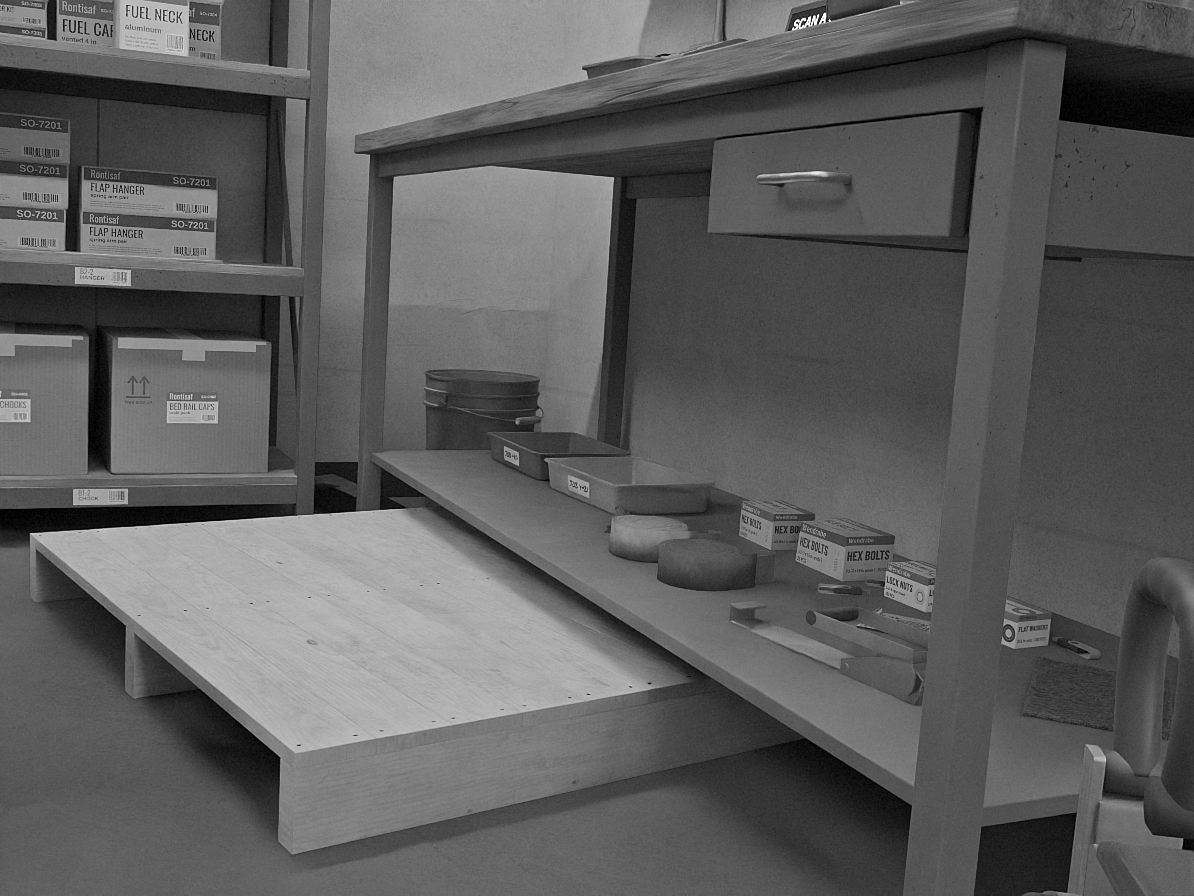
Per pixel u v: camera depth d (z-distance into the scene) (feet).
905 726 4.517
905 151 3.964
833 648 5.351
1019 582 6.614
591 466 8.852
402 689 5.555
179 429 9.597
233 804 5.250
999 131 3.555
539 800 5.477
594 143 6.038
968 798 3.794
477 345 12.008
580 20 11.573
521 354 12.197
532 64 11.813
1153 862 2.158
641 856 5.021
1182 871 2.128
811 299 8.298
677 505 8.078
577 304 11.635
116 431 9.413
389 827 5.081
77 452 9.327
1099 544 6.134
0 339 9.019
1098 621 6.140
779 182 4.393
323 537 8.322
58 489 9.167
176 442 9.602
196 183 10.147
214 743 5.868
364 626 6.438
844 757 4.318
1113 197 3.969
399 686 5.591
